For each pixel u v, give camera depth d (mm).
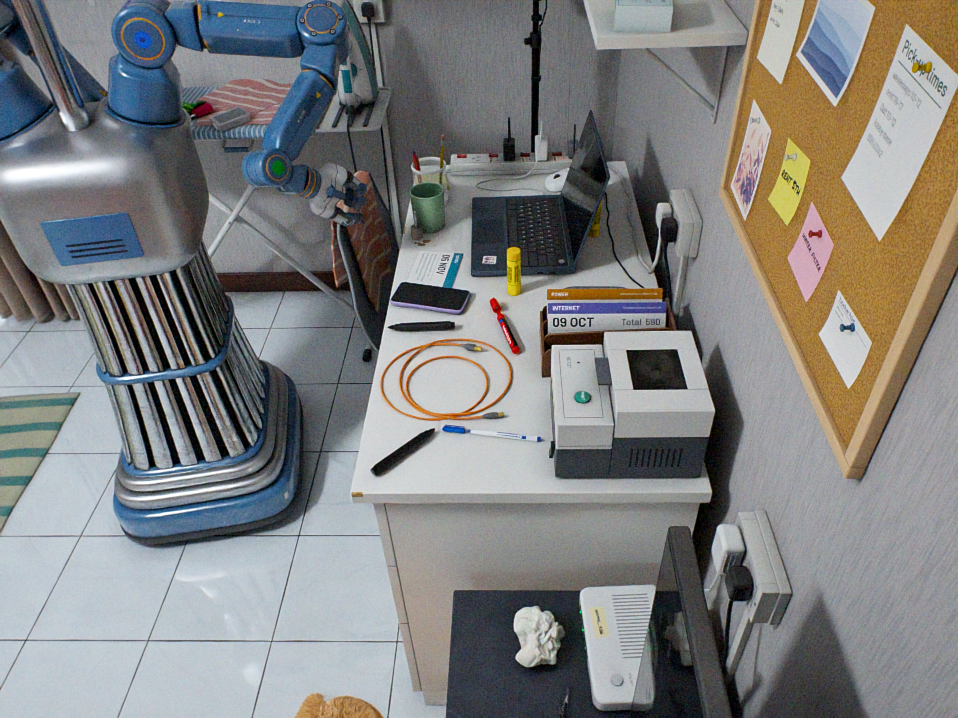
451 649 1148
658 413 1038
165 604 1844
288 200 2606
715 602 1233
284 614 1811
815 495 815
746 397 1054
